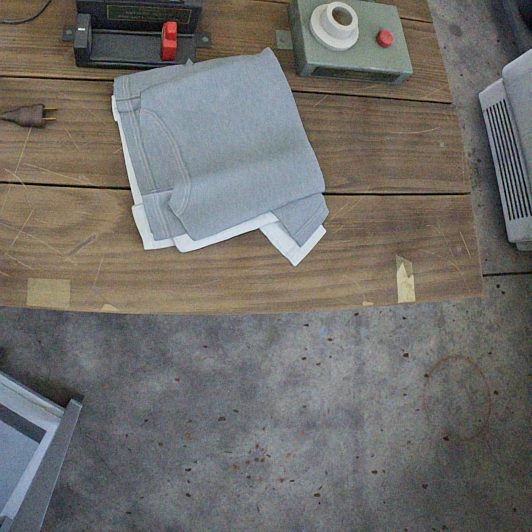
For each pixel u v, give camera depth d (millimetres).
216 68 528
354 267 490
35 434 895
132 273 476
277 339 1262
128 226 494
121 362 1218
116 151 523
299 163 496
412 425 1174
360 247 498
